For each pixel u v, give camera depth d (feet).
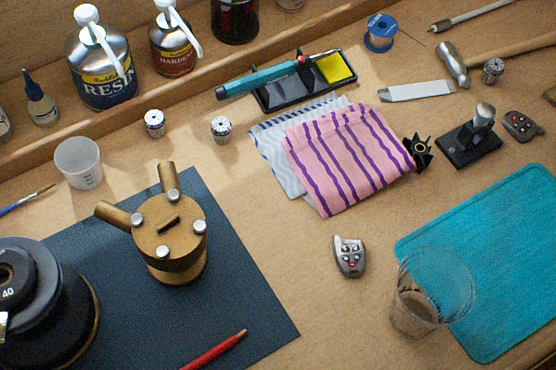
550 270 3.012
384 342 2.824
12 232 2.982
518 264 3.019
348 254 2.964
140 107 3.215
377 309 2.894
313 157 3.157
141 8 3.512
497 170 3.269
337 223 3.085
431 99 3.459
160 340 2.771
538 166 3.279
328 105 3.377
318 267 2.974
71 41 3.049
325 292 2.919
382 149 3.195
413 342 2.831
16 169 3.069
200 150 3.239
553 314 2.912
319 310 2.878
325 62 3.497
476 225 3.104
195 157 3.218
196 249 2.619
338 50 3.361
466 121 3.402
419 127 3.370
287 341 2.796
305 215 3.097
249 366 2.747
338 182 3.103
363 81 3.494
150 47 3.310
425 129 3.366
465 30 3.702
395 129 3.356
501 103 3.469
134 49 3.520
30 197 3.040
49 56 3.423
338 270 2.972
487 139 3.306
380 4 3.679
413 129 3.362
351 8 3.553
